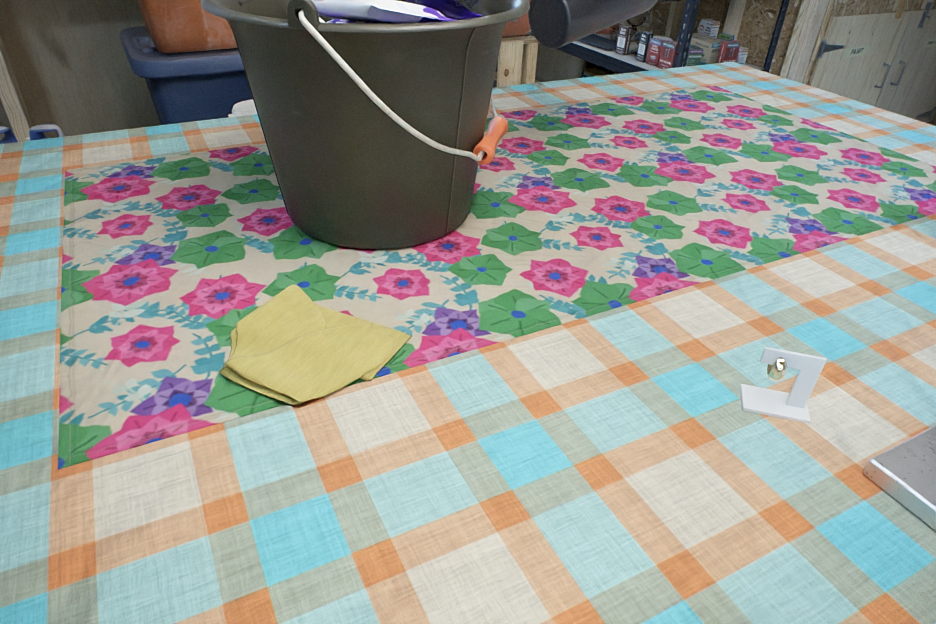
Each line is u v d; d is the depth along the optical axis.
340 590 0.363
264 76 0.585
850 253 0.718
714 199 0.825
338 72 0.549
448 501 0.417
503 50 2.146
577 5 0.762
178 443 0.451
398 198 0.641
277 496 0.416
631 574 0.378
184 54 1.415
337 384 0.501
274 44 0.549
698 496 0.427
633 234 0.735
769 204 0.818
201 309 0.585
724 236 0.740
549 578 0.374
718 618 0.357
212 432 0.460
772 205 0.816
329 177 0.625
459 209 0.708
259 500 0.413
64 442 0.446
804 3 2.820
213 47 1.431
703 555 0.390
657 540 0.398
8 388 0.491
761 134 1.046
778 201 0.827
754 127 1.075
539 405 0.495
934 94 3.556
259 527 0.396
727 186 0.862
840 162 0.953
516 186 0.836
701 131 1.048
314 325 0.555
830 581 0.378
